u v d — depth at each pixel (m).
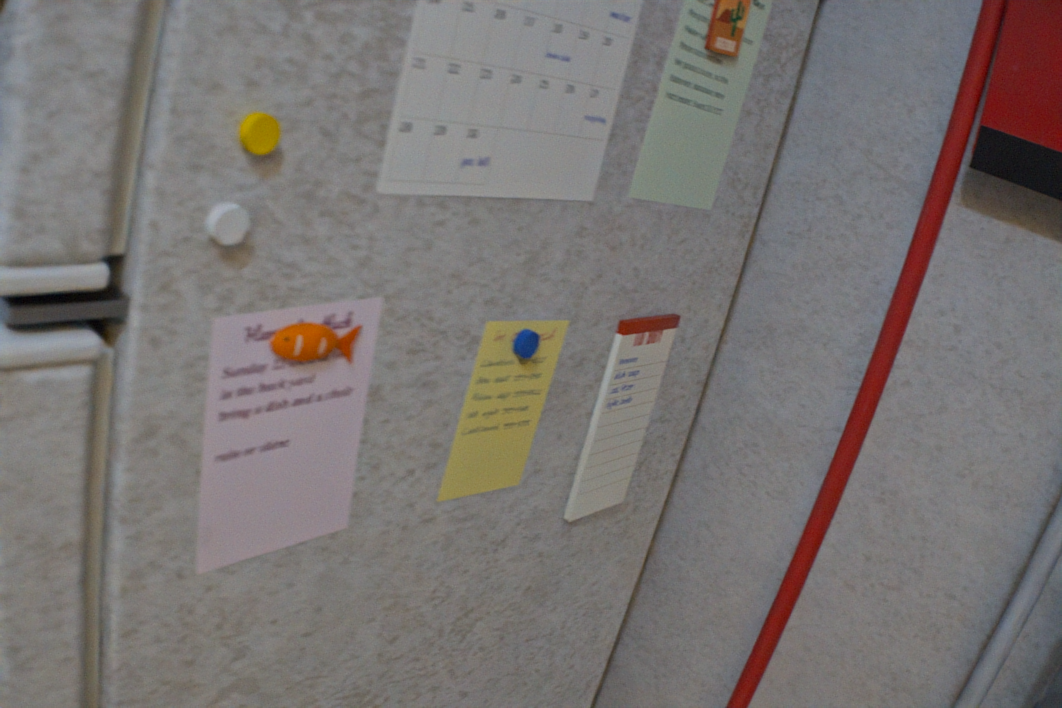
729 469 1.074
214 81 0.452
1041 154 0.747
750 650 1.072
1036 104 0.739
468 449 0.736
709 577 1.104
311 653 0.695
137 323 0.477
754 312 1.035
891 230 0.917
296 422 0.590
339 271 0.567
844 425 0.973
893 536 0.943
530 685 0.992
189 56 0.435
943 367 0.893
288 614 0.658
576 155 0.687
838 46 0.931
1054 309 0.810
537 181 0.667
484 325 0.690
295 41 0.477
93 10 0.388
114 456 0.507
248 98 0.471
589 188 0.714
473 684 0.899
